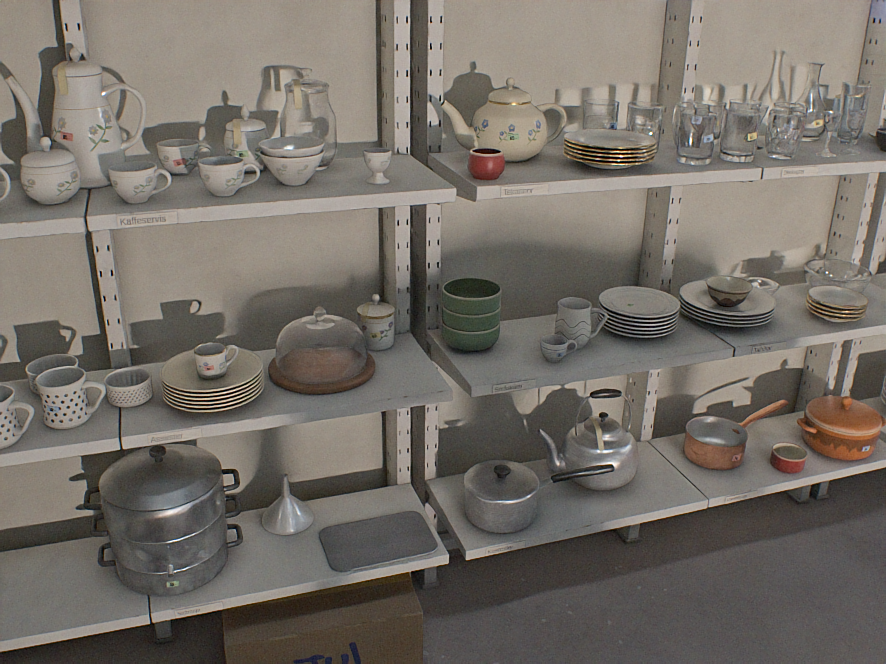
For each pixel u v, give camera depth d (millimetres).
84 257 1686
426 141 1724
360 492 1989
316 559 1765
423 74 1691
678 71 1869
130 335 1777
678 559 2289
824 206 2248
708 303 1965
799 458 2117
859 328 1929
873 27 2053
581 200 2002
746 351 1839
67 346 1743
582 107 1911
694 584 2196
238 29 1617
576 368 1721
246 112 1538
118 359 1687
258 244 1792
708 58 1966
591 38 1855
